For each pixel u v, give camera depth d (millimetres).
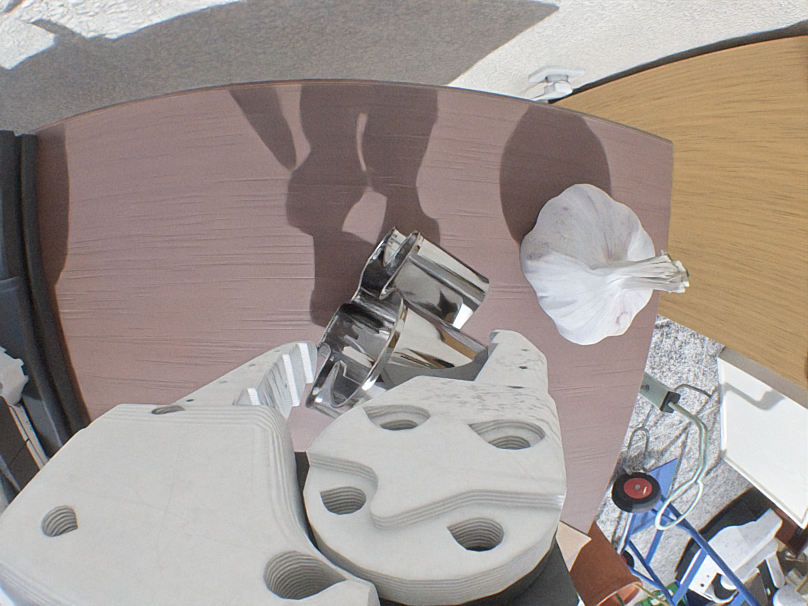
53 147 115
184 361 155
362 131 140
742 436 1173
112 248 135
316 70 333
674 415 1212
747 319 380
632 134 154
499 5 224
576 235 126
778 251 308
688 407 1217
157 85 244
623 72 513
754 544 1250
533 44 312
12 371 98
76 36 117
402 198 150
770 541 1283
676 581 1736
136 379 153
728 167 358
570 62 485
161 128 125
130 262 139
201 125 129
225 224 142
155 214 135
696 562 881
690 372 1166
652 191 164
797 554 1183
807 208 247
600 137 153
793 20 149
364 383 79
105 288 139
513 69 404
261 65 283
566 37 287
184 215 138
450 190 152
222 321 153
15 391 99
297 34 237
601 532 1059
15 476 67
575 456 202
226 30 197
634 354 189
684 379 1169
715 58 303
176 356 154
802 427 771
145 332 148
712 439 1319
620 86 519
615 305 127
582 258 123
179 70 234
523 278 167
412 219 153
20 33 103
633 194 163
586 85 628
